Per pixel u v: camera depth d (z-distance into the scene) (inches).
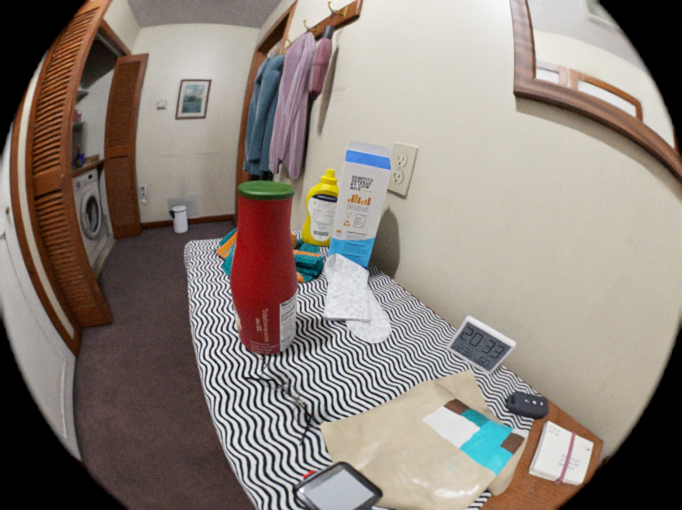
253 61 64.05
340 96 23.47
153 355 30.15
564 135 6.97
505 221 11.37
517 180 10.31
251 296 7.90
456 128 13.14
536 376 8.74
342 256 16.43
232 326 10.80
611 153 4.40
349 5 17.86
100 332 26.18
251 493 3.19
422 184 16.45
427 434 5.54
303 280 15.88
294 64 26.63
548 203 8.80
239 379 7.96
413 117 15.99
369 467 4.78
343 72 22.35
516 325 10.73
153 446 13.10
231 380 7.74
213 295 12.51
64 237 17.62
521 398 6.97
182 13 33.21
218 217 95.19
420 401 7.56
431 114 14.56
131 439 11.23
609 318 4.88
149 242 66.36
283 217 7.61
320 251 20.91
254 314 8.24
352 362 10.30
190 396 26.30
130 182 57.43
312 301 14.32
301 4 30.15
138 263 53.76
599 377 4.21
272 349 9.46
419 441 5.31
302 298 14.41
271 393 7.79
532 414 5.88
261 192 6.79
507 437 3.83
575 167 6.87
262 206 6.95
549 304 8.86
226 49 60.50
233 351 9.29
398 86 16.48
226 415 6.03
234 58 64.93
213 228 88.75
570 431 3.46
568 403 5.68
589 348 5.74
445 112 13.54
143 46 36.04
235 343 9.80
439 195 15.33
